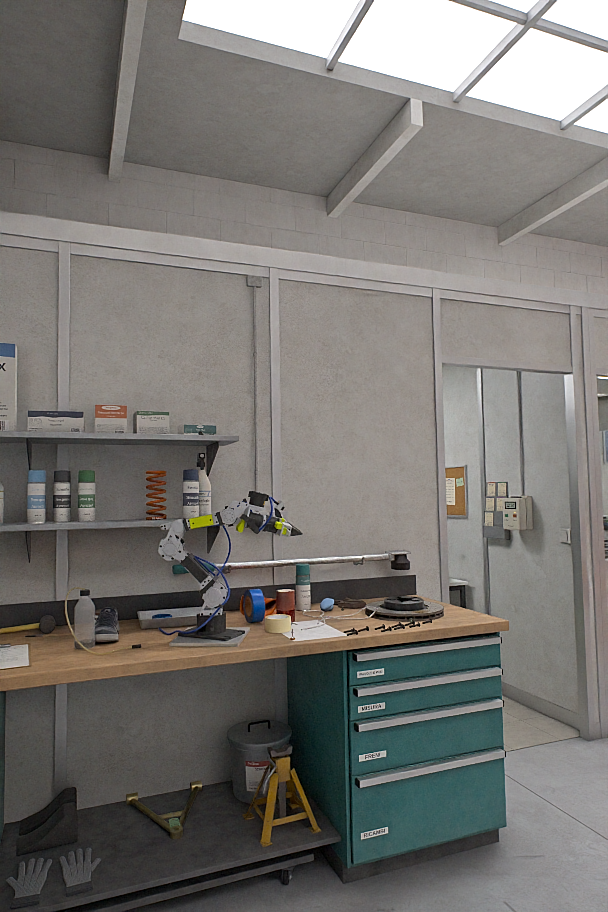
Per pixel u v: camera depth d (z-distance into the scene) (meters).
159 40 3.917
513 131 4.972
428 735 2.257
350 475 2.949
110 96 4.454
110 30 3.826
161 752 2.550
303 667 2.542
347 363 2.982
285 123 4.813
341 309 2.989
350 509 2.938
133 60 3.818
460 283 3.238
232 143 5.074
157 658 1.899
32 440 2.302
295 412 2.866
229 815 2.318
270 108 4.624
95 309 2.566
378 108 4.645
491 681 2.373
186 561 2.129
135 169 5.351
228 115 4.700
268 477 2.797
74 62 4.101
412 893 2.110
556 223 6.697
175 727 2.577
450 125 4.876
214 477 2.706
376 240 6.196
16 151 5.005
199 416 2.698
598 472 3.512
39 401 2.464
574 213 6.462
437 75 4.489
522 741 3.369
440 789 2.261
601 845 2.376
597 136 5.204
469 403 4.525
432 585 3.077
